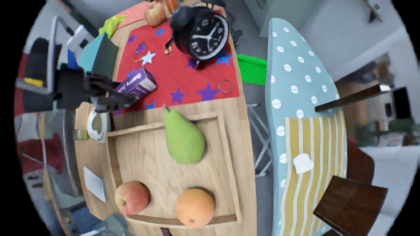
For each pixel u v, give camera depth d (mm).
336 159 248
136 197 160
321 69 301
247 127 238
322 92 286
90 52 184
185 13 129
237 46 1306
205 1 138
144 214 193
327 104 221
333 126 267
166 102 246
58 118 206
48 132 311
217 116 208
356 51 455
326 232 188
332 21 573
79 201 448
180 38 180
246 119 241
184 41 176
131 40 285
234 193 183
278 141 263
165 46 268
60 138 191
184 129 165
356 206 97
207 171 218
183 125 166
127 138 227
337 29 563
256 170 1070
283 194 237
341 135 261
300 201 231
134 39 285
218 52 243
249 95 1198
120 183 197
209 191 210
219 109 245
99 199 194
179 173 216
